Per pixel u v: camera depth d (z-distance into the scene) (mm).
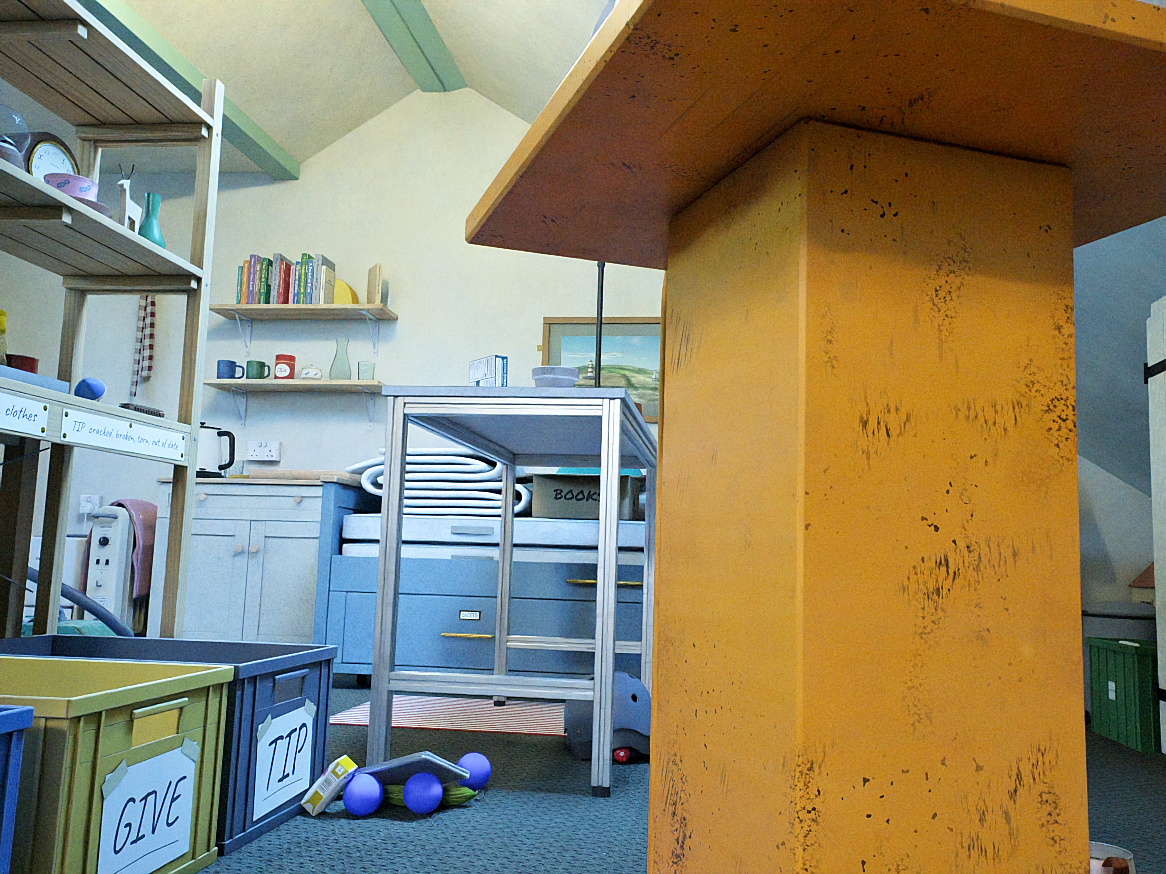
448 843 1643
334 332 4603
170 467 4637
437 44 4267
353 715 2890
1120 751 2783
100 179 4861
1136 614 3206
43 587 2065
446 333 4527
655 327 4383
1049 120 302
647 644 3125
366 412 4536
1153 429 2502
